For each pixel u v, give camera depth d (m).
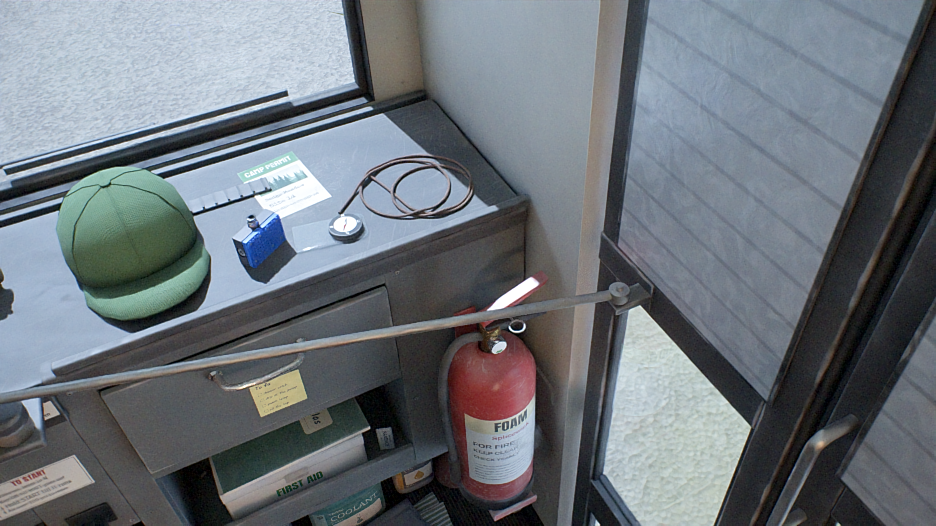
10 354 0.991
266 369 1.123
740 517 0.949
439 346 1.299
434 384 1.362
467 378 1.182
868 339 0.658
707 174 0.764
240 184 1.233
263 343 1.087
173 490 1.311
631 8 0.794
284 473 1.382
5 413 0.875
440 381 1.180
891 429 0.653
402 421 1.479
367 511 1.793
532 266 1.246
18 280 1.091
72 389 0.868
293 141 1.315
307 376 1.174
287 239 1.131
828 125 0.602
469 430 1.251
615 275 1.024
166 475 1.298
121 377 0.873
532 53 0.989
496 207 1.142
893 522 0.690
